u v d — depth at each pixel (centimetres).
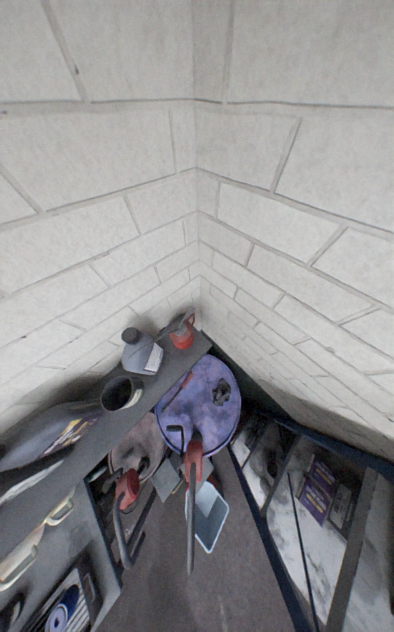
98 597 59.6
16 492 28.8
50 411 29.6
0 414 29.8
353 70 11.1
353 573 30.3
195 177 27.5
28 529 31.6
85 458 37.8
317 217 18.3
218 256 38.0
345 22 10.3
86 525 70.4
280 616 102.0
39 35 10.9
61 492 34.6
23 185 14.7
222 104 18.2
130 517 125.2
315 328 29.3
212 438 78.4
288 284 27.6
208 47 16.0
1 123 12.0
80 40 12.1
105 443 39.5
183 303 58.0
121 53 13.9
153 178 22.6
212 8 14.1
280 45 12.7
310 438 63.0
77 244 21.0
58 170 15.6
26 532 31.4
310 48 11.8
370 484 37.7
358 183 14.3
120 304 34.4
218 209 28.7
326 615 44.1
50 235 18.4
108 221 22.0
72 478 35.9
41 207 16.4
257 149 18.4
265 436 91.9
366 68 10.7
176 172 24.5
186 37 16.0
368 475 39.2
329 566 48.7
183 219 31.8
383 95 10.9
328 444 53.8
